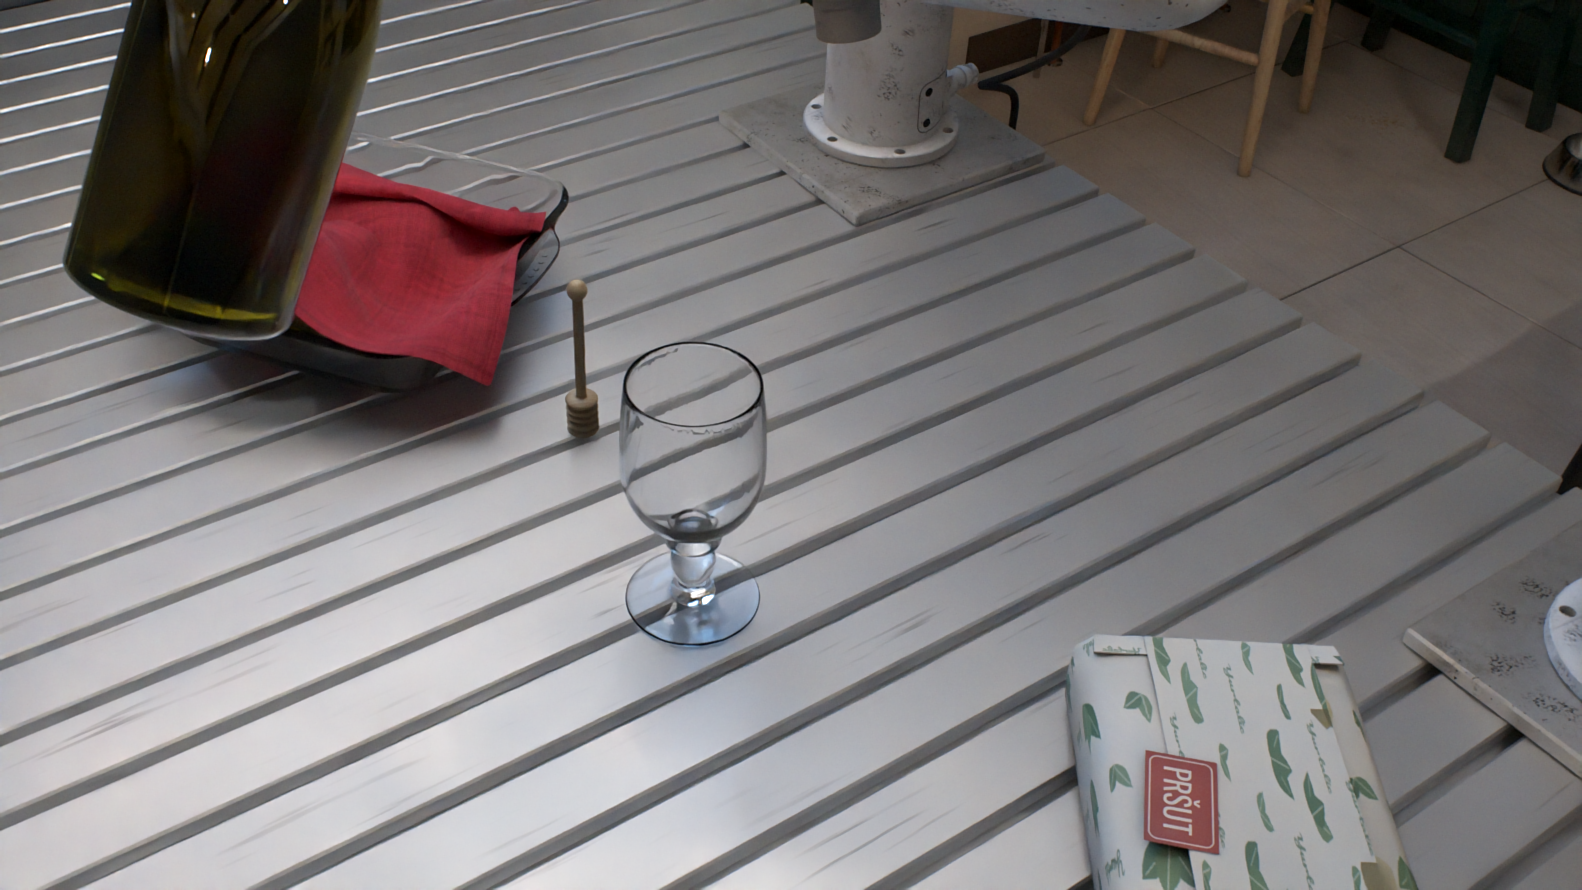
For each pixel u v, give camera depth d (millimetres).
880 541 873
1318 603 844
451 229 1001
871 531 879
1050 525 887
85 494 885
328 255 927
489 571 846
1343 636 825
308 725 759
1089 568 866
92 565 850
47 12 1376
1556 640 797
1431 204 2784
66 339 1000
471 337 921
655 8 1418
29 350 989
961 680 793
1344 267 2612
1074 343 1027
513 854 704
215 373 976
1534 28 3101
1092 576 872
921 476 917
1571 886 707
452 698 775
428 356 900
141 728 755
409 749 749
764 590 840
